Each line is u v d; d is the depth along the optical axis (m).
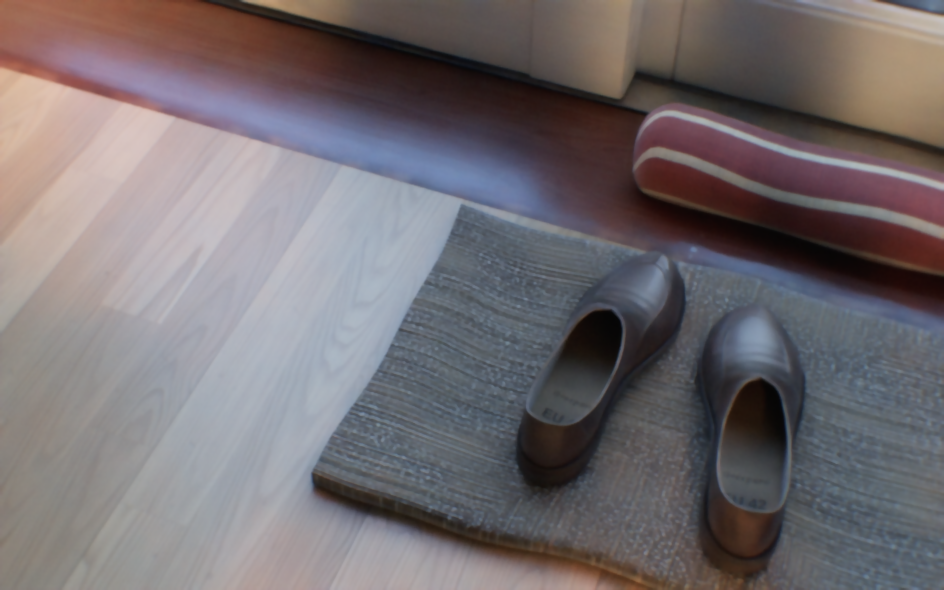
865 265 1.261
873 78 1.342
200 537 1.066
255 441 1.129
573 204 1.315
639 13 1.357
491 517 1.059
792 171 1.238
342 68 1.457
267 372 1.179
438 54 1.473
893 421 1.132
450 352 1.176
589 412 1.046
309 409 1.151
